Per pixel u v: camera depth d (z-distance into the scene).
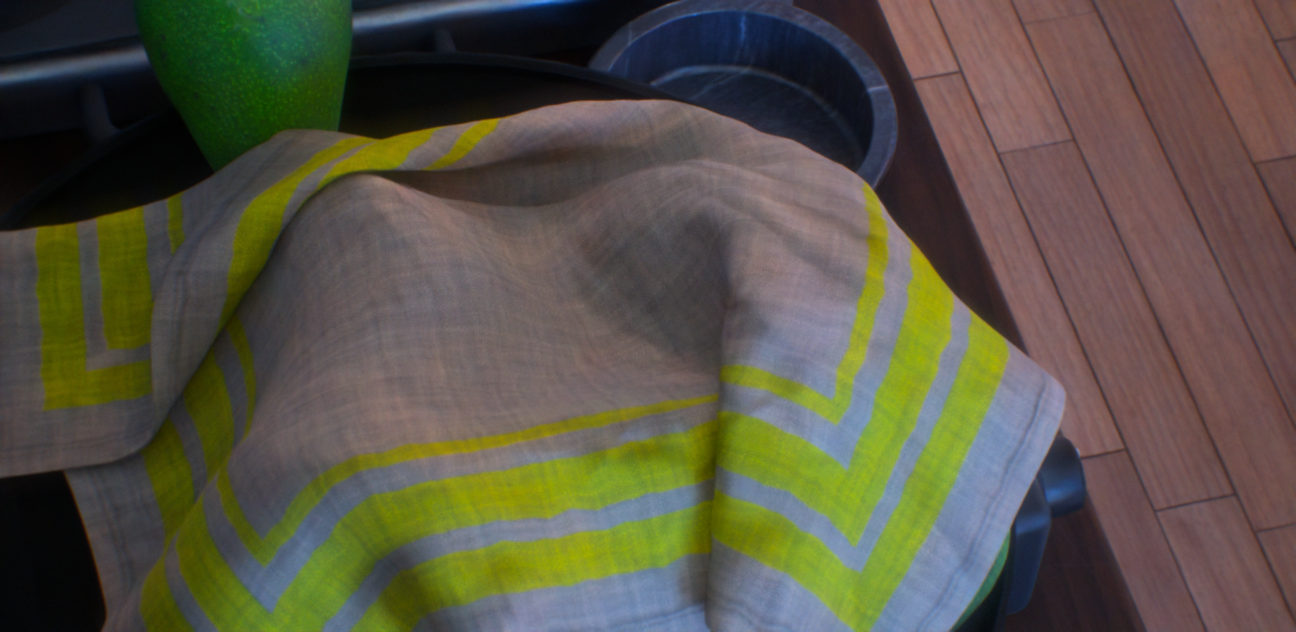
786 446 0.888
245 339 0.988
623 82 1.085
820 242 0.927
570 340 0.952
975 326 0.931
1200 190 2.370
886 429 0.906
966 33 2.445
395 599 0.896
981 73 2.423
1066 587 1.099
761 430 0.887
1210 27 2.461
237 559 0.904
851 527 0.902
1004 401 0.926
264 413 0.940
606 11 1.195
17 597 0.966
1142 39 2.451
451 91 1.086
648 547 0.891
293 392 0.927
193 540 0.919
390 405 0.905
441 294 0.943
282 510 0.895
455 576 0.870
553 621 0.875
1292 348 2.292
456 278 0.947
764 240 0.923
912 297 0.922
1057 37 2.447
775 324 0.901
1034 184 2.365
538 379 0.931
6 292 1.018
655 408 0.902
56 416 0.999
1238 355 2.286
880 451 0.905
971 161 2.374
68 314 1.020
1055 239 2.337
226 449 0.969
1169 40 2.452
